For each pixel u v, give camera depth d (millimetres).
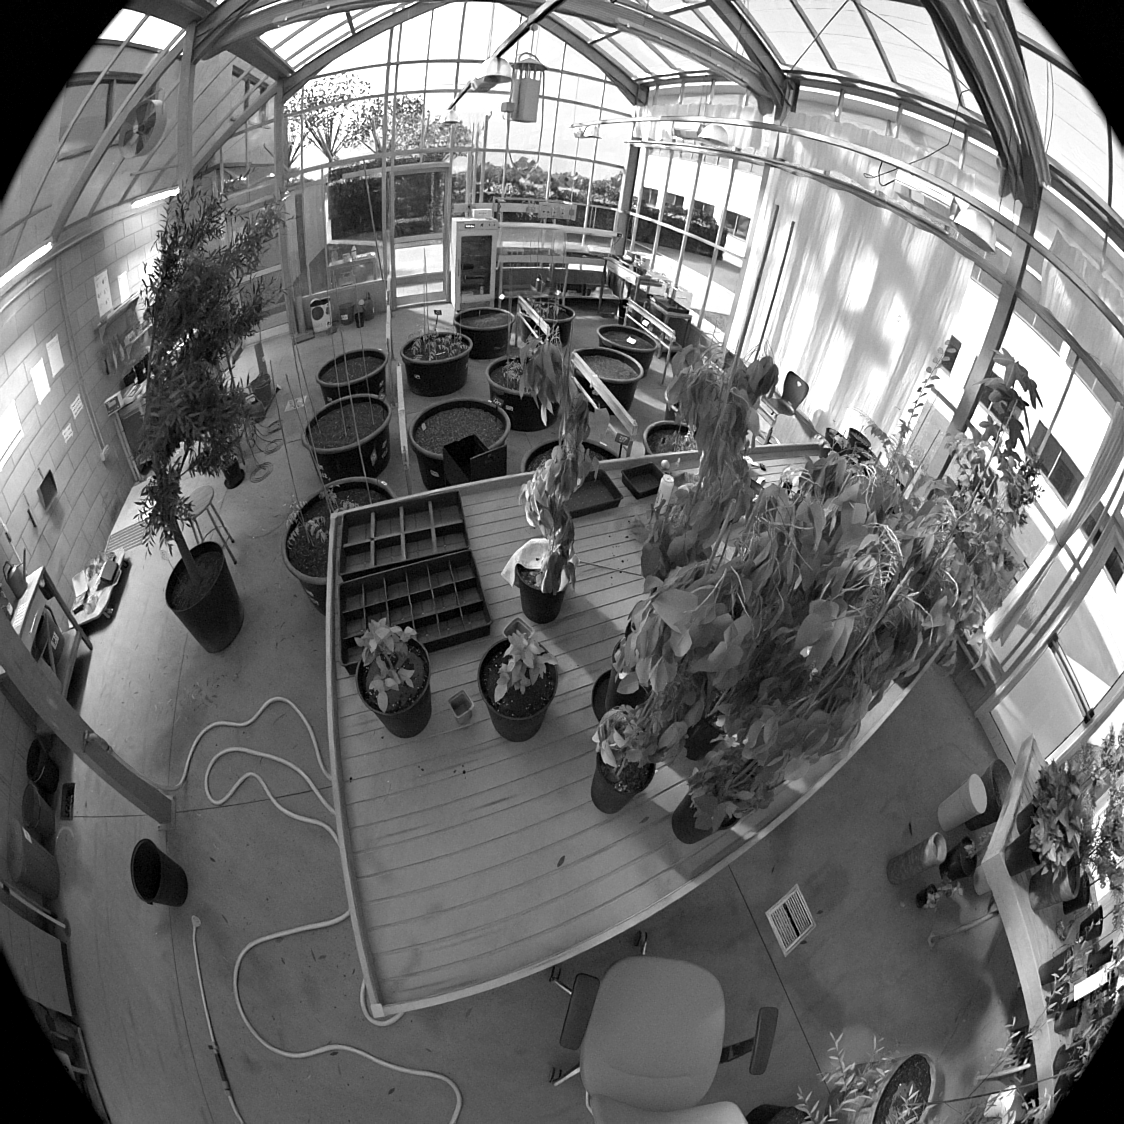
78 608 1482
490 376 3660
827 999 1225
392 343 4360
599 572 1690
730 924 1515
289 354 4556
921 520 615
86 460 1707
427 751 1147
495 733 1220
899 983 1186
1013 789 1164
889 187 2007
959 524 1277
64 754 979
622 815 1116
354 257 5095
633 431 2824
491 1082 1000
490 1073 1026
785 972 1347
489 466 2313
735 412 716
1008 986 829
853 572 488
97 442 1872
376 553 1579
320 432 2832
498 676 1145
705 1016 902
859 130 1996
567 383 946
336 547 1571
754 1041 738
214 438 1545
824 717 540
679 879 1010
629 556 1772
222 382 1274
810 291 3270
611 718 837
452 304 6034
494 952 839
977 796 1548
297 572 1916
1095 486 986
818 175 2611
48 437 1072
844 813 1870
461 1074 1000
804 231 3033
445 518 1755
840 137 2207
